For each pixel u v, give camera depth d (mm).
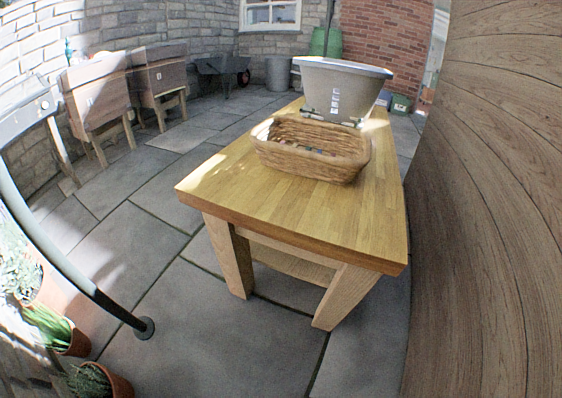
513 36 201
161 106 1687
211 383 426
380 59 2614
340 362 501
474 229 405
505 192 303
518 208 248
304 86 630
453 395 188
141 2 1322
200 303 641
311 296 694
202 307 630
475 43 414
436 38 4790
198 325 575
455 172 586
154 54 1306
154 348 477
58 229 764
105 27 1127
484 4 276
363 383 435
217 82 3150
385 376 443
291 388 437
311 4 2438
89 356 360
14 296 266
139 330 487
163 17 1701
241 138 531
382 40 2415
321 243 291
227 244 457
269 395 416
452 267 458
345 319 622
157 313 580
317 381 454
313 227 304
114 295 589
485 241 343
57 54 789
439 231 616
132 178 1194
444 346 327
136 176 1214
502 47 266
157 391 361
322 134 472
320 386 440
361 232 299
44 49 630
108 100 1106
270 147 362
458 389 188
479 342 221
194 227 919
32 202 882
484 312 254
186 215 975
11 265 246
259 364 495
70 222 825
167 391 371
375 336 563
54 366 231
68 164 937
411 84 2630
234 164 430
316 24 2625
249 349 532
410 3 1853
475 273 343
